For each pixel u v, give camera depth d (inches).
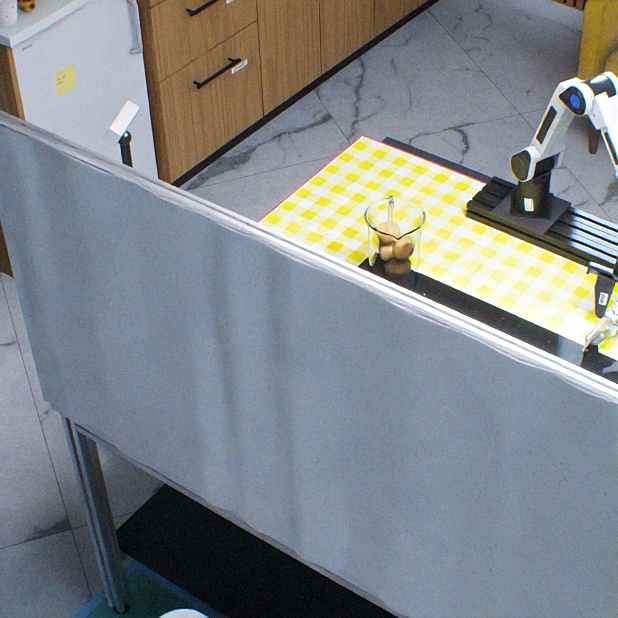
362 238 108.16
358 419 71.97
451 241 107.53
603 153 164.18
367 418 71.26
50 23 125.07
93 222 76.30
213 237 70.12
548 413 61.85
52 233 80.79
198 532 110.07
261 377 75.29
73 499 124.79
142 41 142.73
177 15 142.82
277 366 73.58
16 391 135.89
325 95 175.69
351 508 78.19
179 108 150.35
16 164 77.99
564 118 98.18
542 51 183.00
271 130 169.86
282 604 104.32
